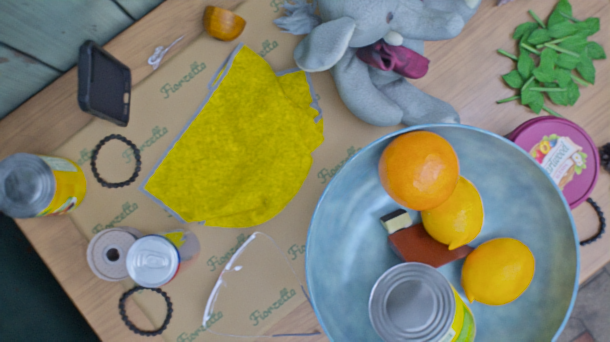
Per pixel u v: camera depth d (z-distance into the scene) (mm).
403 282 538
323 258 610
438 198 546
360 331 611
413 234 613
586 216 804
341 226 624
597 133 807
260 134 784
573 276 561
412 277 537
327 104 809
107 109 747
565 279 574
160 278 661
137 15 813
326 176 806
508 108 809
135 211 805
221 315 800
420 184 536
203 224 795
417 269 539
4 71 710
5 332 747
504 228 629
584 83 797
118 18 784
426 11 648
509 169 604
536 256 612
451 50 812
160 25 814
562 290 575
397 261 637
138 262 662
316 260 599
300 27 793
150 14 814
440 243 613
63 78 811
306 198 805
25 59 718
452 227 575
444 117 760
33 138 809
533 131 696
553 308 579
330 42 612
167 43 813
